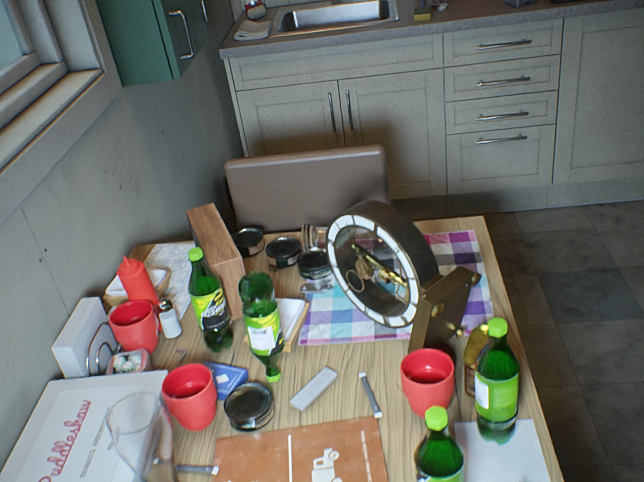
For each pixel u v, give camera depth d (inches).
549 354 86.85
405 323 48.44
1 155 46.54
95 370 49.24
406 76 103.05
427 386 39.85
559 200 116.55
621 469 71.08
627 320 90.37
